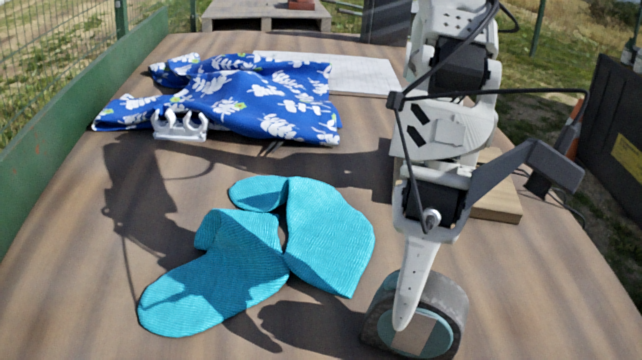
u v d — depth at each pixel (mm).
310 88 661
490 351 275
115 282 311
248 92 549
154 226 375
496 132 595
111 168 452
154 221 380
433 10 247
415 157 243
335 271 340
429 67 236
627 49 1851
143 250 347
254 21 3204
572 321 293
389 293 250
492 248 374
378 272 345
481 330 292
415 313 237
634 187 1851
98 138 511
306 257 351
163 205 402
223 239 321
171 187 428
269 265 322
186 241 362
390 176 470
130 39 693
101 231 361
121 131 529
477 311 309
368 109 623
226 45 886
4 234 315
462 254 367
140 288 310
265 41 921
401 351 263
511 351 273
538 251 371
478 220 410
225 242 324
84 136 514
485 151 504
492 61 230
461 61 230
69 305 283
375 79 727
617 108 1974
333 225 389
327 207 409
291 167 474
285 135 496
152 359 256
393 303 246
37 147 388
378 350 279
